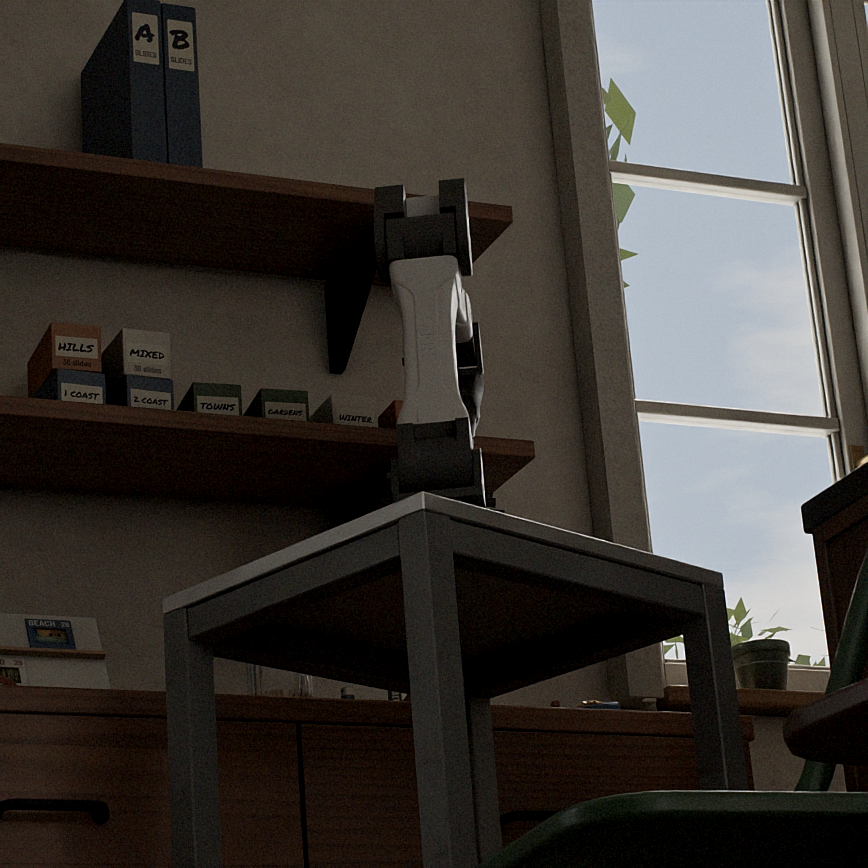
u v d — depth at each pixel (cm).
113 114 298.0
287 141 324.8
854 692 117.4
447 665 200.2
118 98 296.6
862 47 383.3
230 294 313.5
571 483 323.2
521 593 226.4
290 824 242.5
